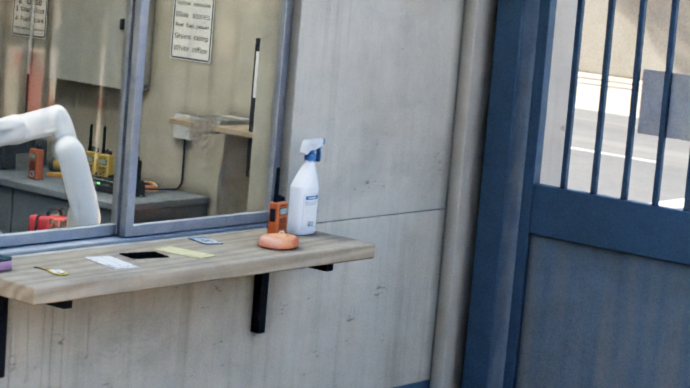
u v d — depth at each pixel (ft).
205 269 16.382
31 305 16.234
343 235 19.403
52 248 16.435
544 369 20.385
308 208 18.258
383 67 19.473
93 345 16.889
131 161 17.052
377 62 19.384
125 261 16.257
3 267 15.396
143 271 15.893
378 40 19.339
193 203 22.564
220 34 22.533
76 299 15.261
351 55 19.043
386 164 19.768
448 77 20.367
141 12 16.848
